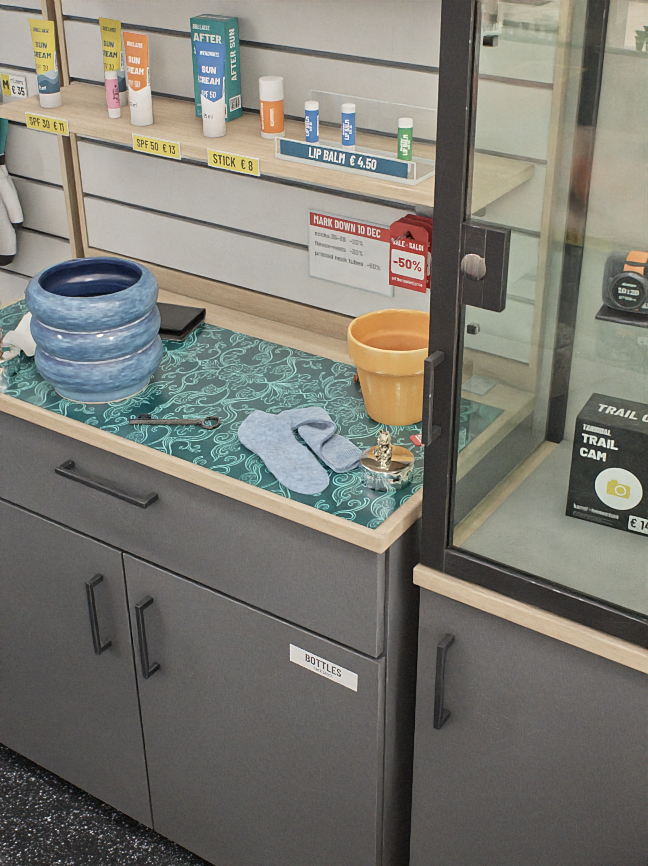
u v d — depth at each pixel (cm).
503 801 158.6
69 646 196.0
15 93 209.6
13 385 178.3
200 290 204.9
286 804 180.2
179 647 178.5
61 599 191.3
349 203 179.6
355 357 162.0
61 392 174.8
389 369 159.3
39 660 203.3
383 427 166.5
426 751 163.1
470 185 126.0
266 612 164.2
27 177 219.2
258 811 185.2
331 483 154.0
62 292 177.0
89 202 211.2
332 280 187.2
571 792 150.8
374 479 151.7
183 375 180.7
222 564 164.4
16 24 202.8
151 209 204.9
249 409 171.3
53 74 184.0
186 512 164.0
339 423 167.6
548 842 157.1
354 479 154.8
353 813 171.7
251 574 161.8
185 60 185.6
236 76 177.3
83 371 168.3
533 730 149.9
